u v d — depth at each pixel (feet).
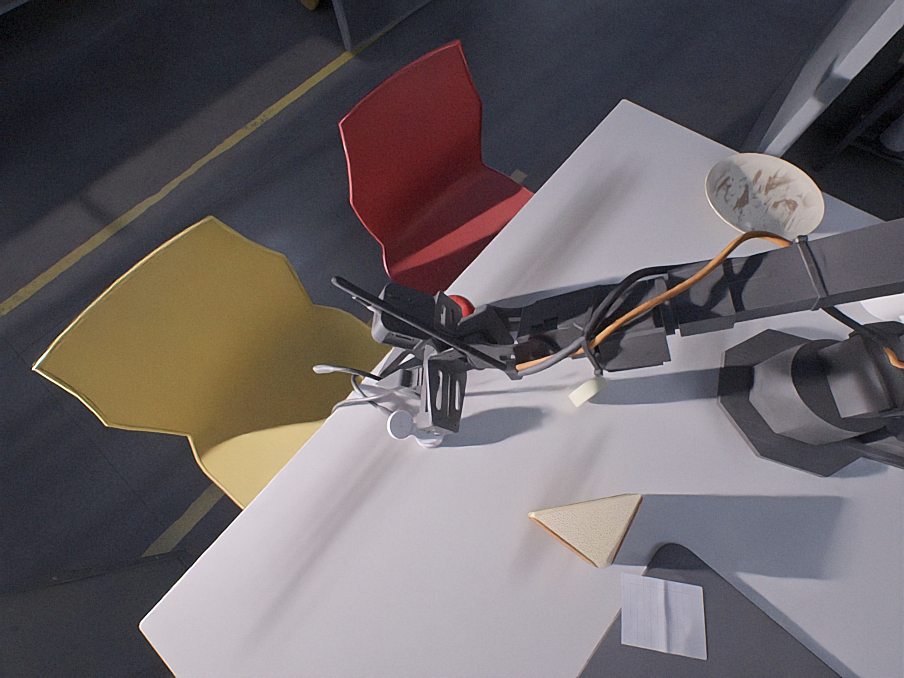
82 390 1.935
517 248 2.162
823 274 0.769
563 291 2.053
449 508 1.668
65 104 6.308
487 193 3.475
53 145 5.961
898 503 1.636
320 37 6.816
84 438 4.252
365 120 2.435
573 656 1.465
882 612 1.494
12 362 4.612
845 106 5.453
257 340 2.760
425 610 1.530
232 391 2.743
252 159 5.758
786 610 1.504
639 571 1.564
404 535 1.632
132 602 2.886
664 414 1.798
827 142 5.628
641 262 2.109
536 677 1.443
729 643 1.458
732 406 1.772
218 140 5.922
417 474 1.723
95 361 1.953
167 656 1.493
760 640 1.459
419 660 1.471
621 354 0.898
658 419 1.790
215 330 2.471
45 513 3.971
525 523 1.639
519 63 6.435
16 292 4.979
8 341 4.718
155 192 5.559
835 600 1.512
